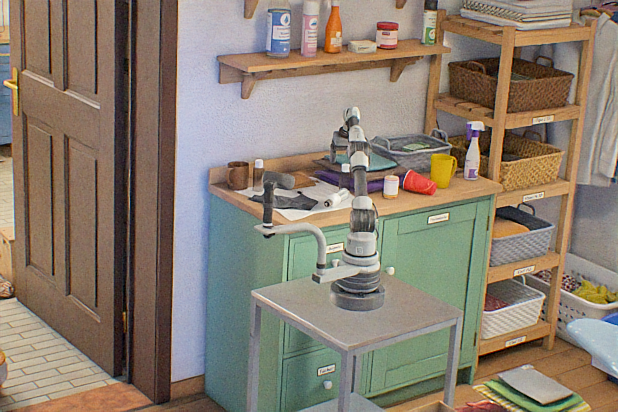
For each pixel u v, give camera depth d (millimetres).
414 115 4840
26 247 5142
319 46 4442
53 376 4647
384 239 4231
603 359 3027
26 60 4864
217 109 4250
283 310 3669
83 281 4737
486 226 4539
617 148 4843
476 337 4690
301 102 4470
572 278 5430
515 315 4941
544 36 4518
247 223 4133
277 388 4136
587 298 5191
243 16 4199
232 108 4288
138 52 4163
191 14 4069
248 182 4256
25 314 5185
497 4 4584
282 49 4161
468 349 4692
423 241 4365
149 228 4291
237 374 4345
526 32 4468
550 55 5078
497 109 4506
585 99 4773
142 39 4124
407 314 3679
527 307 4977
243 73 4231
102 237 4526
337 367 4281
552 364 4992
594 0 5293
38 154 4896
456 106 4696
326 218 4001
